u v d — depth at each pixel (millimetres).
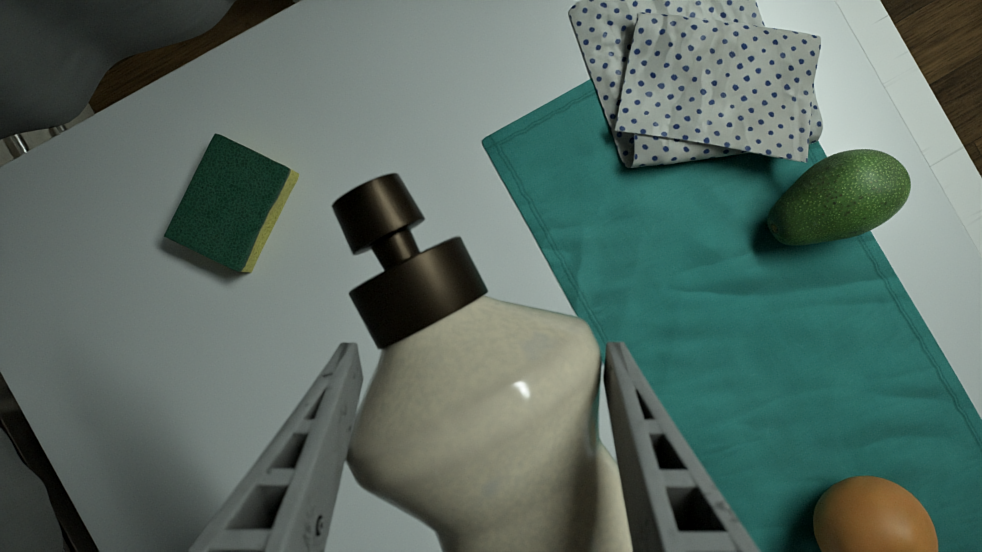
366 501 445
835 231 408
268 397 446
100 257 447
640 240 449
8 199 447
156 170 448
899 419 449
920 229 452
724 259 450
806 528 447
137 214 447
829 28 454
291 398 446
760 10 454
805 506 447
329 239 448
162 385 445
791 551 447
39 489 438
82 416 445
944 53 1344
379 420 133
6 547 397
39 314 446
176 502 444
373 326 146
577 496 137
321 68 450
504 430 123
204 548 96
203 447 445
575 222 449
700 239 450
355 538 445
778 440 448
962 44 1344
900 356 450
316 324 447
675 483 107
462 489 127
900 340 450
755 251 450
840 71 453
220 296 447
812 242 421
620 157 450
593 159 450
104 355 445
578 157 450
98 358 445
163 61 1329
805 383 449
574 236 449
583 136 450
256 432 446
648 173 450
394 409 132
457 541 139
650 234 449
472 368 130
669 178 450
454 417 123
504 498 130
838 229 406
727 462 447
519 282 449
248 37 450
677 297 449
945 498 448
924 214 452
